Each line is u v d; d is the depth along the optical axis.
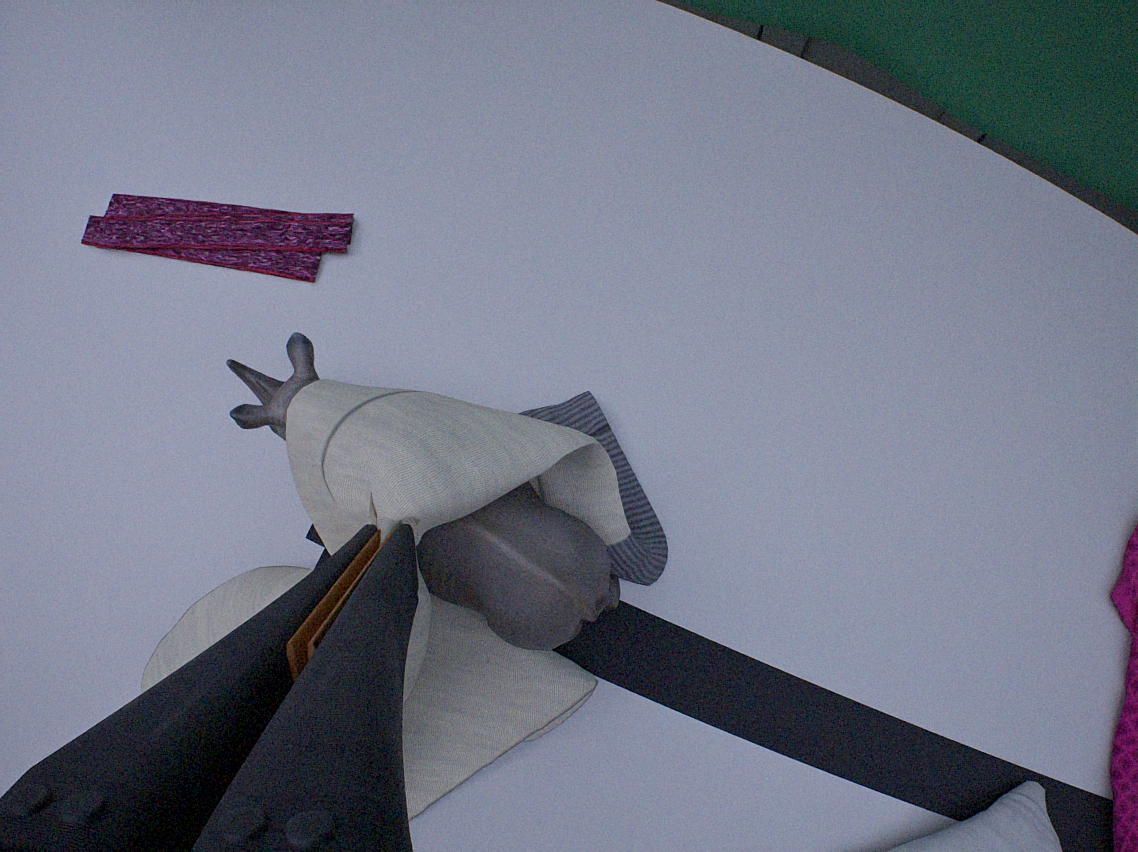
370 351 0.248
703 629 0.232
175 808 0.066
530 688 0.212
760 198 0.266
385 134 0.267
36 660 0.220
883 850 0.218
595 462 0.203
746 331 0.254
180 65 0.273
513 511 0.184
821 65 0.946
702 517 0.240
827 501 0.242
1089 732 0.227
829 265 0.261
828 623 0.234
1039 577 0.239
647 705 0.226
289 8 0.280
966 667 0.232
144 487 0.235
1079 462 0.249
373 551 0.150
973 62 0.251
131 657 0.222
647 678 0.228
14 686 0.218
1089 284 0.265
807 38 0.904
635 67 0.277
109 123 0.266
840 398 0.250
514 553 0.177
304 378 0.197
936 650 0.233
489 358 0.249
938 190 0.271
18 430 0.237
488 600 0.179
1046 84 0.240
